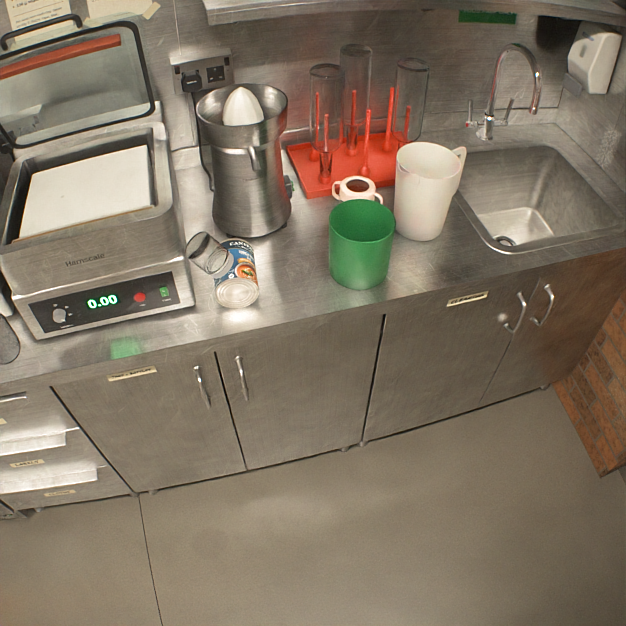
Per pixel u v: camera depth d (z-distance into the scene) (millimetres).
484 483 1727
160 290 988
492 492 1703
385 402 1513
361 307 1081
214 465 1540
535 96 1180
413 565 1550
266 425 1424
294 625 1428
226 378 1199
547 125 1573
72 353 999
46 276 886
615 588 1419
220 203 1162
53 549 1546
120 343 1017
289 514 1674
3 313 1036
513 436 1840
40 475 1340
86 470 1377
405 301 1107
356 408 1490
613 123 1308
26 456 1243
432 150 1141
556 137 1526
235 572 1540
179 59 1125
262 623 1430
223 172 1086
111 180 981
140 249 910
